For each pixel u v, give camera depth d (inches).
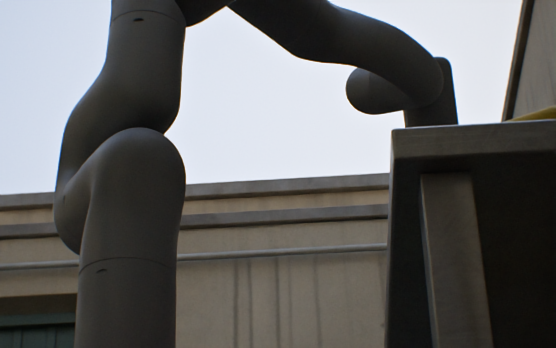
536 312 45.32
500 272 42.20
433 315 33.82
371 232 164.59
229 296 161.09
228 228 166.40
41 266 163.62
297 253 162.11
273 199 242.86
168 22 50.99
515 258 41.26
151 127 49.43
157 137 47.14
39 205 244.40
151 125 49.31
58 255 166.02
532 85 128.82
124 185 45.72
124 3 51.40
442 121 64.68
